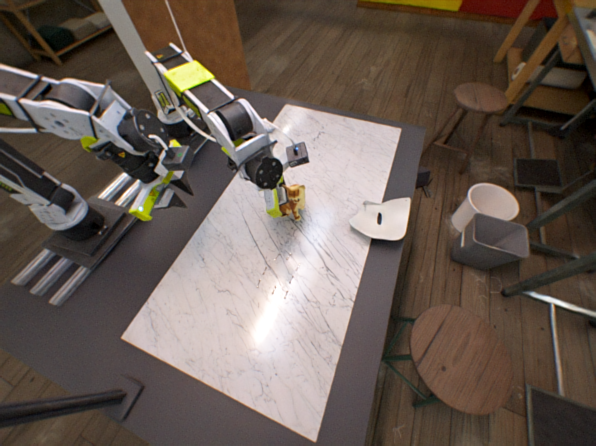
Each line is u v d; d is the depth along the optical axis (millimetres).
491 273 1473
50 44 2931
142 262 643
